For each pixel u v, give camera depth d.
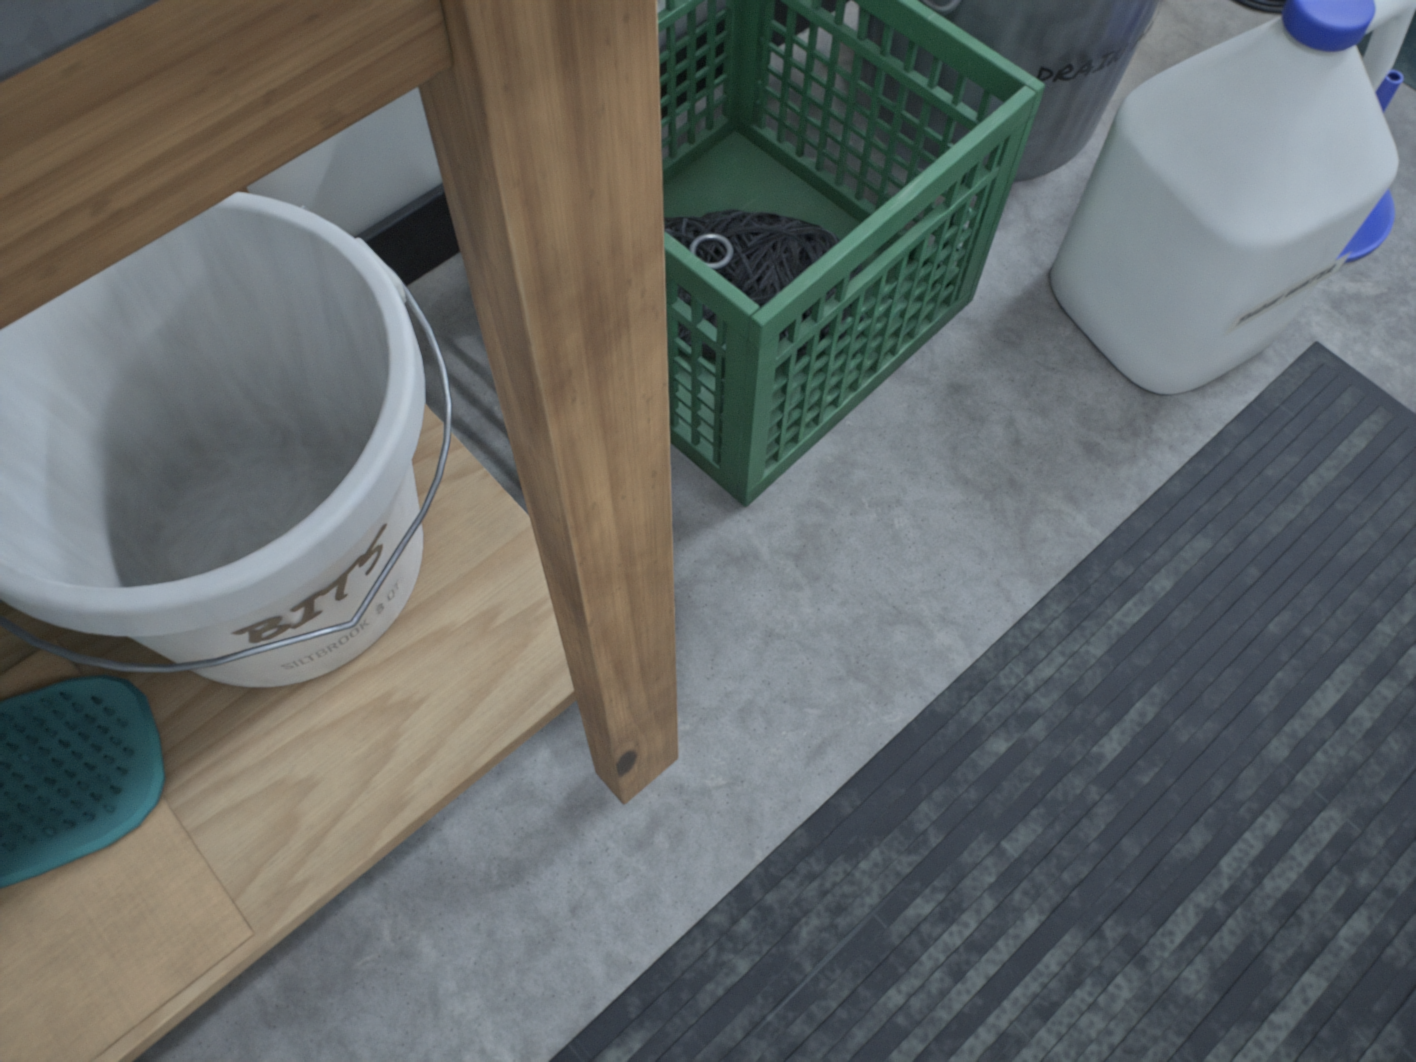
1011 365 1.190
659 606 0.701
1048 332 1.208
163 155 0.274
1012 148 1.014
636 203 0.399
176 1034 0.910
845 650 1.056
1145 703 1.031
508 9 0.301
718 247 1.183
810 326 0.945
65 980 0.734
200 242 0.741
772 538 1.102
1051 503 1.123
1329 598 1.081
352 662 0.831
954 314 1.206
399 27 0.295
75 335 0.749
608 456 0.517
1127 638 1.060
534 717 0.817
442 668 0.831
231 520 0.868
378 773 0.798
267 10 0.266
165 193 0.281
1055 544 1.105
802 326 0.944
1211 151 0.974
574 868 0.970
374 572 0.751
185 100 0.268
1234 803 0.995
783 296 0.875
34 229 0.264
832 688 1.040
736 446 1.037
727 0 1.155
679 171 1.276
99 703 0.788
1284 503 1.119
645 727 0.866
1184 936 0.948
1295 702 1.037
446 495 0.889
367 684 0.824
